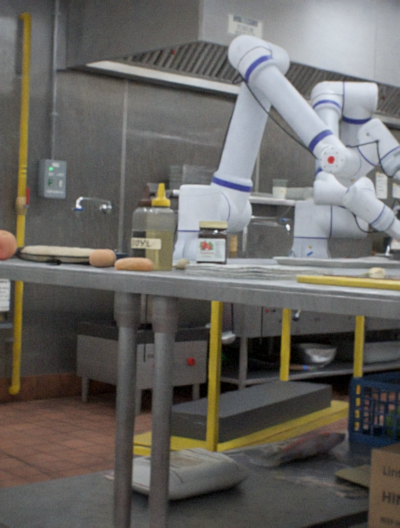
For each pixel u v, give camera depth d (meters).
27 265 2.235
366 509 2.614
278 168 6.946
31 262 2.443
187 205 3.532
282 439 3.835
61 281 2.129
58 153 5.641
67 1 5.635
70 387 5.768
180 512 2.524
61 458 4.153
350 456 3.269
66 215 5.700
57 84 5.614
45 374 5.646
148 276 1.901
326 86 4.147
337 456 3.262
